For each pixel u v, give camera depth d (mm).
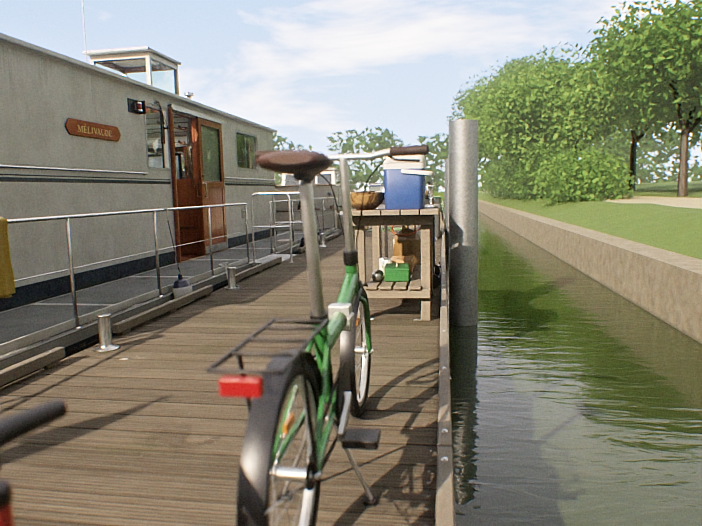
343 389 1575
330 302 4474
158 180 6867
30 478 1744
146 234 6586
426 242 3701
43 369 2869
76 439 2026
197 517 1520
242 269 6828
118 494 1644
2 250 3105
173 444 1974
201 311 4234
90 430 2104
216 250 8525
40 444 1988
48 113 4921
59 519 1517
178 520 1507
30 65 4696
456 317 5510
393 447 1918
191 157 8084
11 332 3681
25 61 4637
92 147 5556
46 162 4900
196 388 2546
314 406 1388
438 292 4803
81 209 5386
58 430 2107
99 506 1580
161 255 6938
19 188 4580
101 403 2380
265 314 4081
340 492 1636
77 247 5326
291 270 6371
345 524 1476
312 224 1380
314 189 13354
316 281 1441
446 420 1935
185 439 2013
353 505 1565
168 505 1582
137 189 6390
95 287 5468
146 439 2018
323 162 1220
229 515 1528
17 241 4559
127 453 1909
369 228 12935
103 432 2084
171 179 7199
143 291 5178
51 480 1731
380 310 4132
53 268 4991
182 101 7427
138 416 2232
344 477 1722
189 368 2843
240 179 9673
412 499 1589
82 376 2746
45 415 731
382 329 3563
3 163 4408
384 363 2859
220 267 6228
